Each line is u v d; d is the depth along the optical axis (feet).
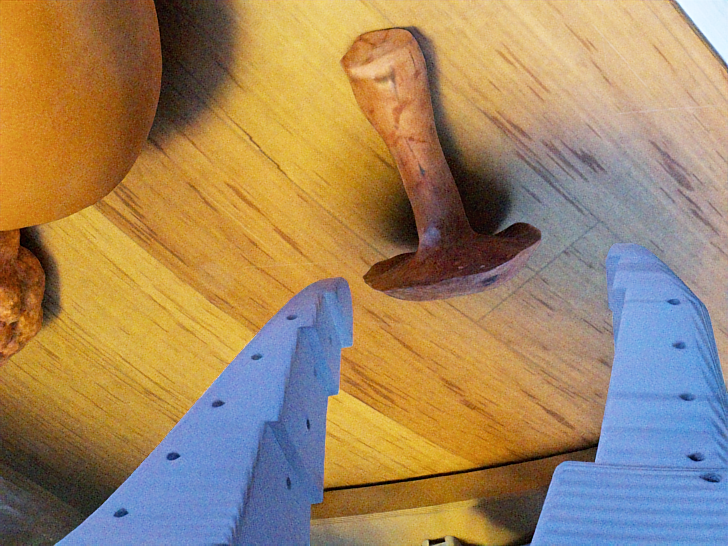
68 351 0.397
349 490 0.515
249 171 0.412
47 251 0.372
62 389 0.403
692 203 0.531
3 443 0.392
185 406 0.447
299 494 0.207
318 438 0.239
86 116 0.227
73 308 0.391
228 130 0.399
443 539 0.521
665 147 0.507
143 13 0.271
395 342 0.489
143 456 0.446
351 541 0.491
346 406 0.494
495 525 0.532
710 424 0.209
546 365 0.540
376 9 0.409
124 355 0.416
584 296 0.528
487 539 0.537
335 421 0.496
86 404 0.414
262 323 0.448
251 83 0.396
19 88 0.192
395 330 0.486
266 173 0.417
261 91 0.400
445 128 0.449
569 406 0.564
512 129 0.464
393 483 0.532
